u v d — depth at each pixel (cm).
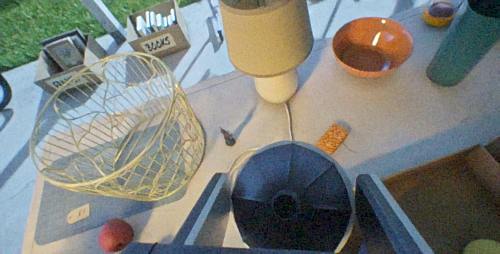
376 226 9.2
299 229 10.0
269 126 65.0
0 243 148.0
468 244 42.3
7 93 195.6
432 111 58.3
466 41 49.0
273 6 39.0
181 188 61.3
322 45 74.5
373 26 67.3
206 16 212.4
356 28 68.2
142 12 198.0
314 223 10.1
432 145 54.7
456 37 50.2
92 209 63.4
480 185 48.7
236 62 51.3
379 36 67.8
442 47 54.8
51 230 62.9
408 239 7.6
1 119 201.4
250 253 6.2
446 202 48.5
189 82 179.8
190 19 214.8
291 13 41.4
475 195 48.1
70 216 63.5
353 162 56.3
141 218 59.9
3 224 153.8
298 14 42.7
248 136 64.8
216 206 10.6
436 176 51.0
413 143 55.7
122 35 214.5
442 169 51.4
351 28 67.9
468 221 46.4
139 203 61.6
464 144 53.5
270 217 10.3
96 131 76.0
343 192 11.0
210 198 10.5
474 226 45.8
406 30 61.7
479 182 49.0
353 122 60.9
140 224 59.3
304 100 66.6
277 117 65.8
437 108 58.4
